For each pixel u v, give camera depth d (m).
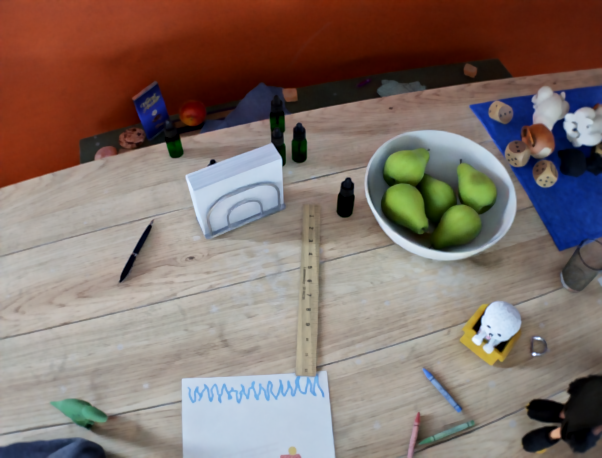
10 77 1.302
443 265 0.897
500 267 0.894
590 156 1.023
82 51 1.325
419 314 0.850
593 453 0.710
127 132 1.465
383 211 0.891
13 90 1.342
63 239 0.929
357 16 1.502
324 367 0.806
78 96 1.450
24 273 0.889
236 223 0.938
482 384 0.785
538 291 0.868
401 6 1.506
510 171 1.007
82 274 0.889
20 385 0.777
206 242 0.923
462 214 0.856
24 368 0.794
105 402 0.770
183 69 1.497
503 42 1.735
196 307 0.858
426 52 1.698
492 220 0.907
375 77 1.594
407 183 0.899
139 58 1.413
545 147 0.964
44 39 1.246
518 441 0.732
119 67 1.415
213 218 0.899
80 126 1.548
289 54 1.564
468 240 0.868
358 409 0.770
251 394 0.782
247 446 0.739
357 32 1.556
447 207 0.889
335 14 1.477
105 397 0.774
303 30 1.499
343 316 0.850
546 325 0.834
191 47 1.438
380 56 1.666
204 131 1.453
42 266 0.897
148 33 1.351
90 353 0.813
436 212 0.893
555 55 1.854
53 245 0.920
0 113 1.389
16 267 0.895
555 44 1.800
